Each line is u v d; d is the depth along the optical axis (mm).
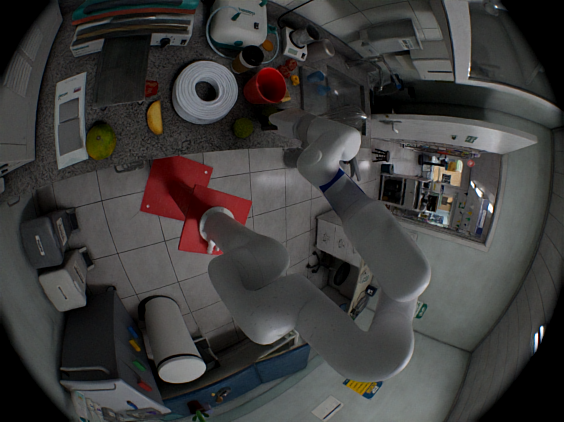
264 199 1770
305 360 1470
